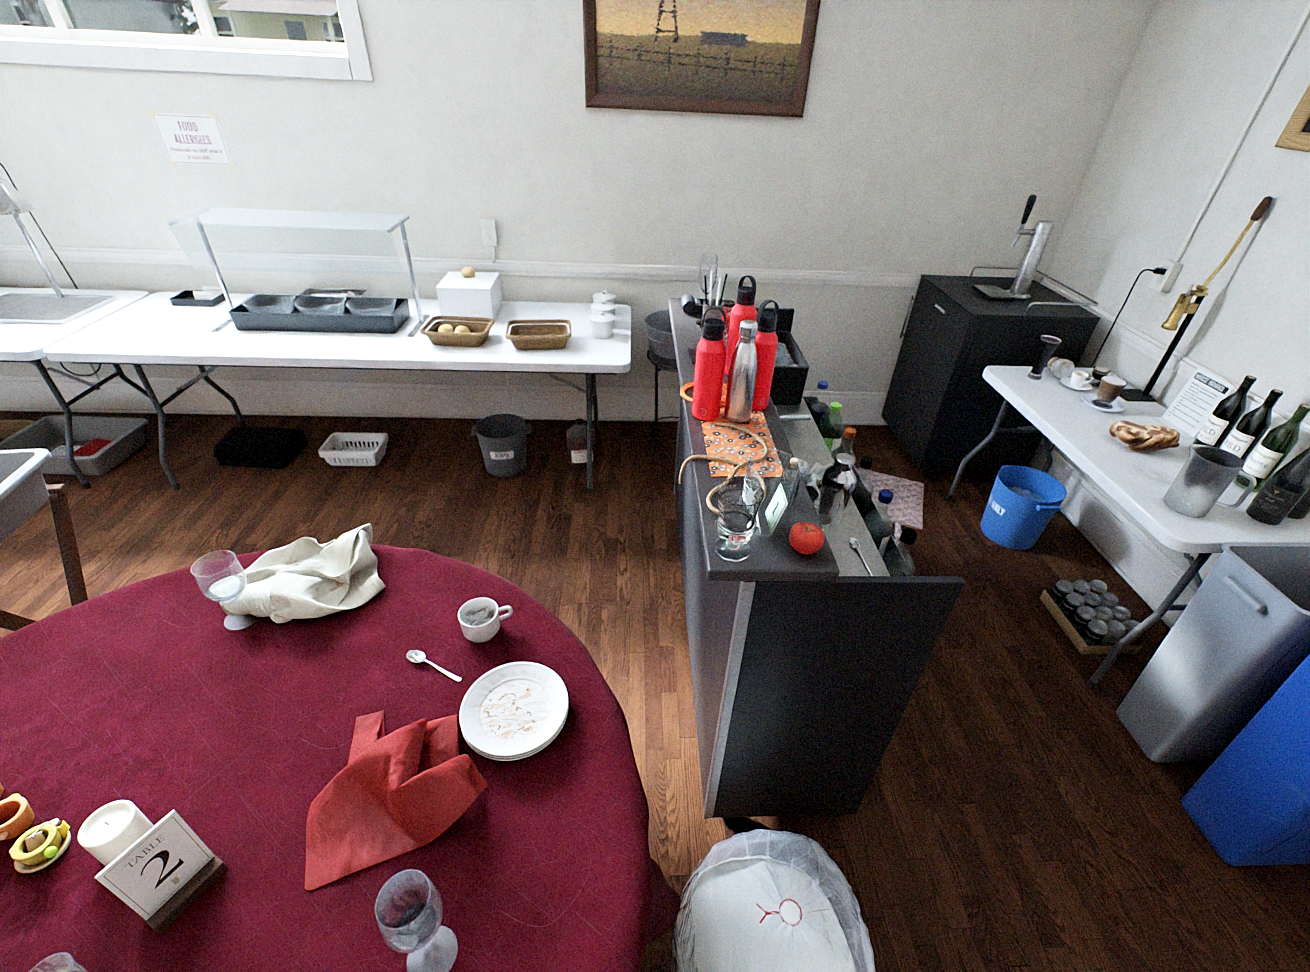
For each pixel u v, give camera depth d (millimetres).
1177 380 2455
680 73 2639
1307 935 1590
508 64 2603
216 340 2587
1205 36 2349
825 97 2725
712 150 2830
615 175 2875
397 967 849
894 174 2925
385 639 1312
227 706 1166
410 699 1196
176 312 2822
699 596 1811
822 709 1360
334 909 902
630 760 1108
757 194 2951
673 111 2706
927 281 3103
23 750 1078
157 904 871
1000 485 2750
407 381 3453
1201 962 1532
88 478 2961
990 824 1789
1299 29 2007
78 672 1213
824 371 3530
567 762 1103
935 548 2806
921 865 1689
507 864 962
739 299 1633
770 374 1536
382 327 2699
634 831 1005
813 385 3581
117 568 2479
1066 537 2915
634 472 3207
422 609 1386
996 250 3161
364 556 1446
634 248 3076
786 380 2092
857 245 3115
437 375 3439
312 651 1279
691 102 2693
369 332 2711
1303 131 1992
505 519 2843
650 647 2268
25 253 2947
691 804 1799
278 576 1378
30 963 835
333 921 890
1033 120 2815
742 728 1391
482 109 2695
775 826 1758
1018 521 2730
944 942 1543
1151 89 2592
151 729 1121
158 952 851
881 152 2866
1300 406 2004
